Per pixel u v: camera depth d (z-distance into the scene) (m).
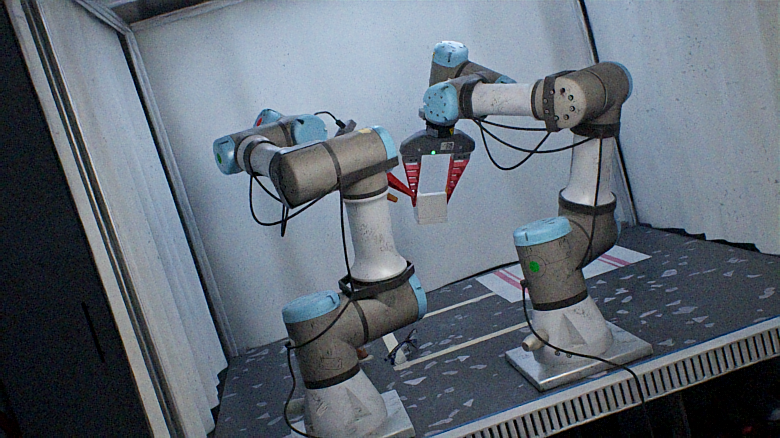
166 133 1.954
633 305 1.476
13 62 2.068
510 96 1.253
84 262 2.136
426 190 2.045
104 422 2.180
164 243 1.613
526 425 1.171
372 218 1.223
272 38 1.969
